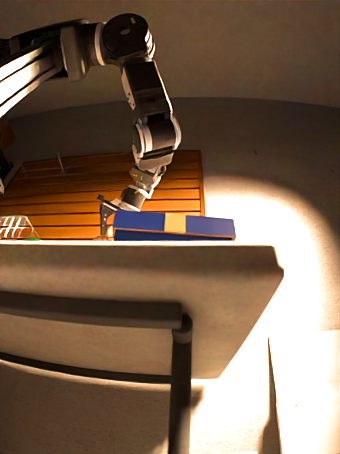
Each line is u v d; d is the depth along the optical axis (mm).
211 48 1691
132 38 404
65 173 1347
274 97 1955
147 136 448
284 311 793
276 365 672
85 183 1274
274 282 223
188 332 265
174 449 212
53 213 1147
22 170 1427
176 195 1165
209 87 1949
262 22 1478
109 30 402
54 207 1171
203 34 1608
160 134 454
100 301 263
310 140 1501
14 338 464
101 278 233
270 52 1658
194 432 578
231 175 1273
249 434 559
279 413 557
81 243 253
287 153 1397
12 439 543
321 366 647
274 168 1301
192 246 241
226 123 1662
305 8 1319
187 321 271
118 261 235
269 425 568
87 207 1152
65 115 1983
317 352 681
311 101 1928
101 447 553
